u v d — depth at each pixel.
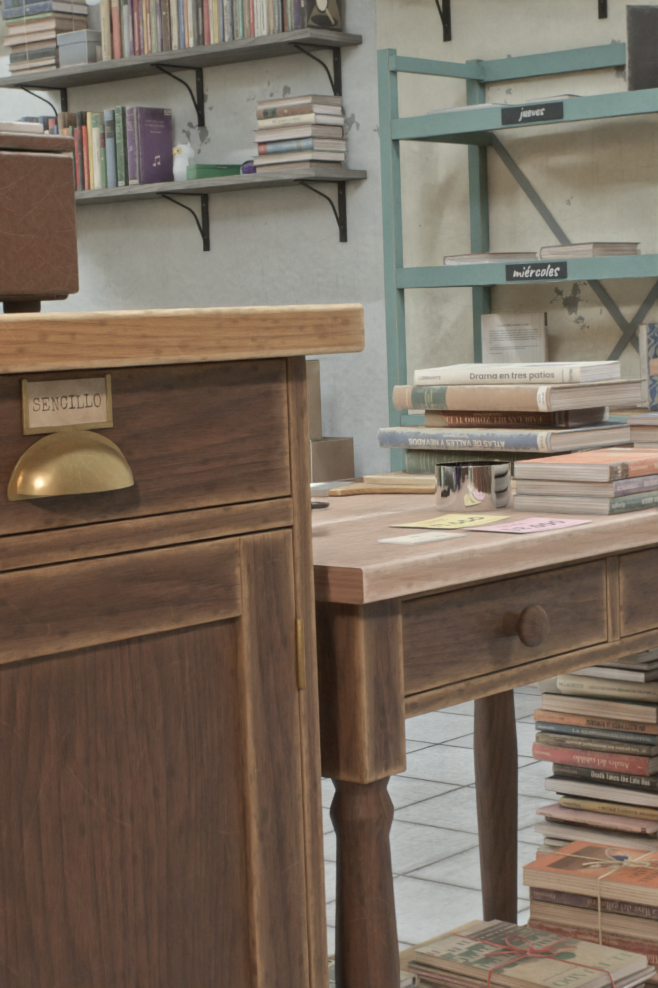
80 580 1.303
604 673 2.555
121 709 1.347
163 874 1.383
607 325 5.137
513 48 5.240
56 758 1.303
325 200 5.706
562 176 5.181
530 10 5.194
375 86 5.549
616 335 5.122
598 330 5.156
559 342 5.237
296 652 1.468
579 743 2.588
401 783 4.011
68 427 1.287
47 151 1.474
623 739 2.552
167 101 6.073
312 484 2.263
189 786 1.400
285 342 1.401
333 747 1.645
